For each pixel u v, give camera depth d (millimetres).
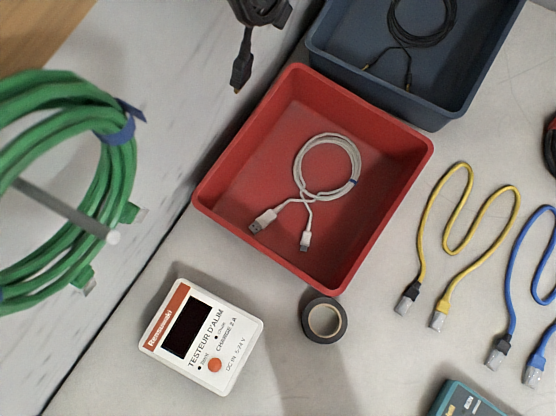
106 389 600
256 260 643
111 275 561
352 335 621
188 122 521
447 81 712
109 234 191
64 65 303
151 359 609
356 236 650
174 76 437
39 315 456
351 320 626
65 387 600
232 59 541
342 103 642
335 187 668
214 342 584
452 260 649
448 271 645
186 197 653
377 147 677
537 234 660
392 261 646
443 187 674
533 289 637
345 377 608
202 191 593
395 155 668
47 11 236
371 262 645
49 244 293
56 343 528
